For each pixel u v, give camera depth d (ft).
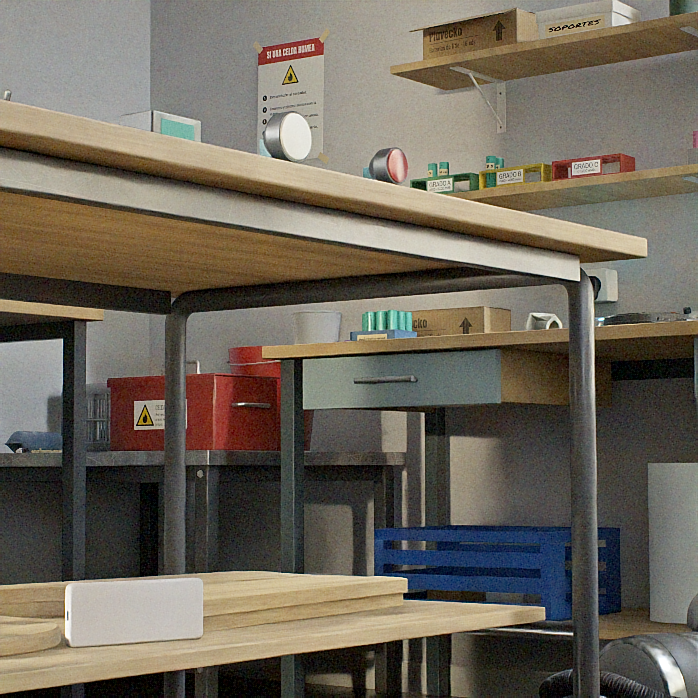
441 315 12.231
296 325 11.659
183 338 7.393
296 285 6.981
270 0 14.414
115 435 12.138
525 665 12.603
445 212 5.274
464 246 5.597
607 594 11.473
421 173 13.390
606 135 12.423
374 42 13.733
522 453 12.710
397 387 11.053
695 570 10.701
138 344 14.949
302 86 14.152
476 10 13.158
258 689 13.387
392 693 13.112
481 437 12.933
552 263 6.028
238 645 4.888
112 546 14.596
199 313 14.716
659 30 11.473
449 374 10.817
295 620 5.668
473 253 5.637
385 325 11.760
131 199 4.404
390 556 11.510
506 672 12.670
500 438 12.832
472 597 11.667
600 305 12.381
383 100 13.649
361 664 13.468
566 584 11.001
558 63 12.392
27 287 6.736
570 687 8.181
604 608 11.423
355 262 6.383
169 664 4.663
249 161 4.562
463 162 13.159
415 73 12.685
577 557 6.129
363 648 12.885
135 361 14.911
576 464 6.150
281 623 5.558
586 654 6.095
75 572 11.735
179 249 5.988
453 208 5.309
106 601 4.870
